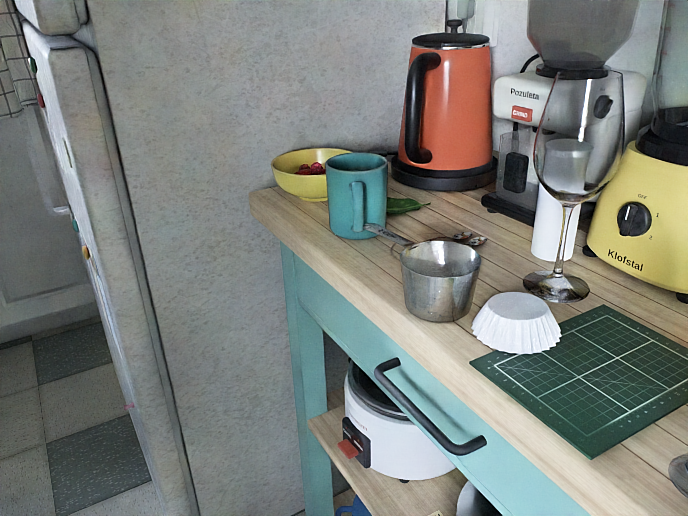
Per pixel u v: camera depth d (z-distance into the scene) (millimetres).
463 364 515
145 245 949
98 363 2026
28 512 1475
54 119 1021
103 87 836
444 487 924
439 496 909
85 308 2266
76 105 816
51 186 1950
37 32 1004
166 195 933
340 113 1034
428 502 899
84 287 2144
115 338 1134
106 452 1650
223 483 1249
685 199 566
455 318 573
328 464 1154
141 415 1082
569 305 594
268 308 1124
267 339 1153
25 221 1952
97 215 891
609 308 583
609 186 644
